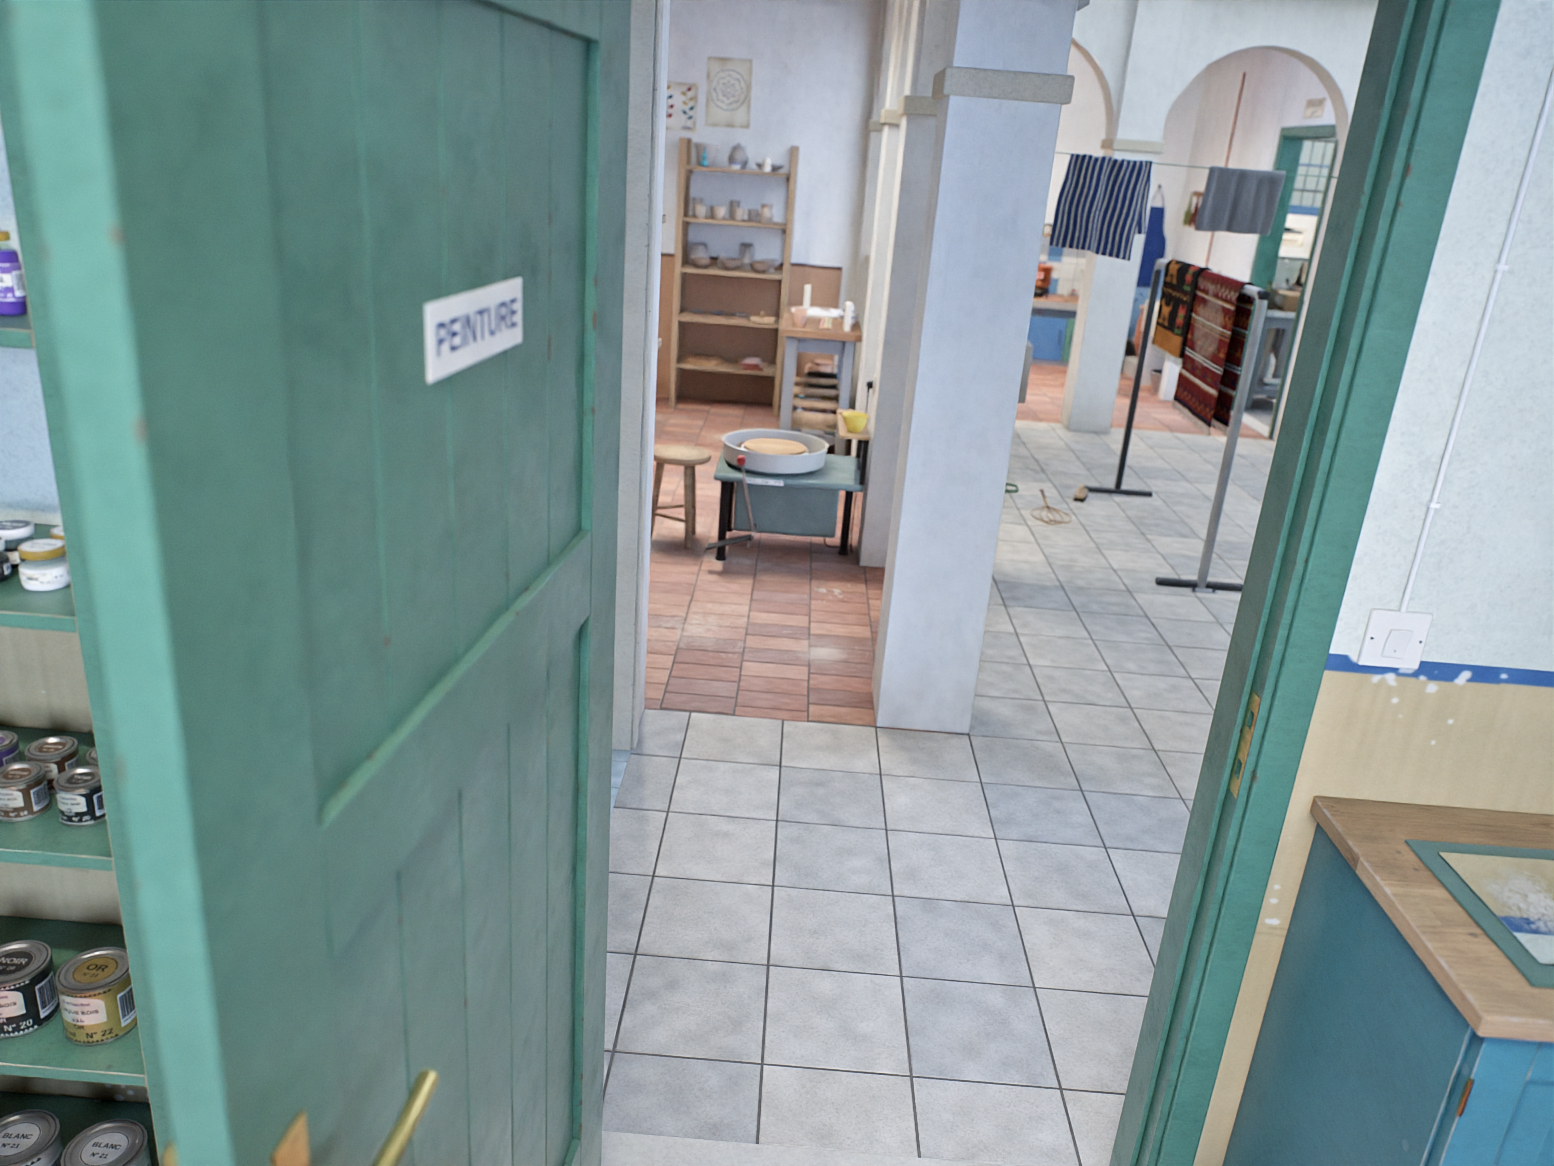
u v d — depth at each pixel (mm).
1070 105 10703
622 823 3080
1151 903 2915
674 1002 2453
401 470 867
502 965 1273
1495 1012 1238
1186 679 4247
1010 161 3101
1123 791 3437
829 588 4867
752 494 5041
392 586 874
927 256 3280
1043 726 3802
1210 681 4246
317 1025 802
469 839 1116
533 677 1227
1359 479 1483
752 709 3763
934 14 4314
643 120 2832
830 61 7498
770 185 7778
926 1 4360
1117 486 6634
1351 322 1436
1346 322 1449
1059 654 4380
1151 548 5727
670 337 8158
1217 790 1717
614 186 1332
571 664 1425
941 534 3476
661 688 3859
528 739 1276
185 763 610
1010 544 5621
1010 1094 2278
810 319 6919
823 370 8002
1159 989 1921
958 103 3056
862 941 2690
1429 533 1517
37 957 1598
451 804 1055
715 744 3525
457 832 1079
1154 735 3798
